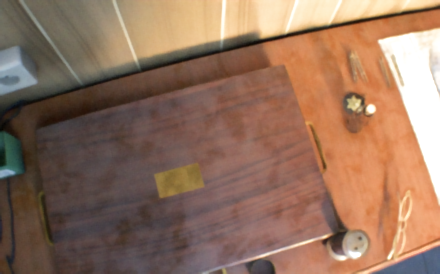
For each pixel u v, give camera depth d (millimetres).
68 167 702
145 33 713
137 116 730
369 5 829
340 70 838
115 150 713
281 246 678
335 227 688
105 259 664
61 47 669
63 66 732
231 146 720
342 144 797
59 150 709
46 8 556
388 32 868
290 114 739
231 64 834
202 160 713
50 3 548
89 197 690
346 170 784
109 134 720
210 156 715
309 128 804
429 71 842
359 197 771
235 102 741
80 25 627
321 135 801
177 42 779
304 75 833
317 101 819
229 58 837
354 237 652
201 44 814
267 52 843
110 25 655
